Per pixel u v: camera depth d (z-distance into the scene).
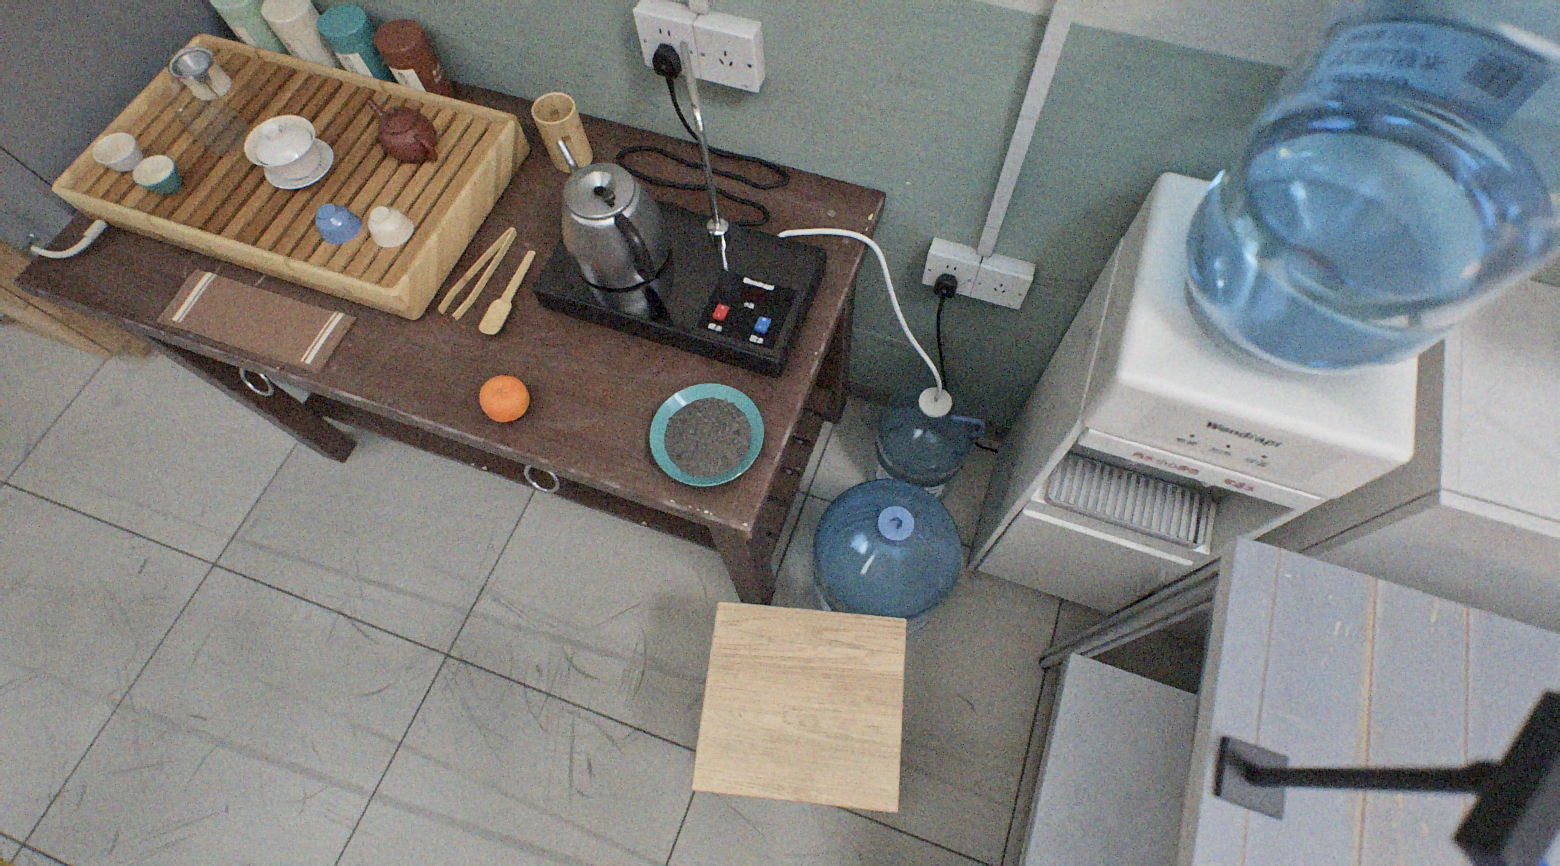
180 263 1.140
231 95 1.200
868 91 1.020
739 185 1.182
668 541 1.699
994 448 1.776
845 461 1.770
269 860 1.458
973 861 1.436
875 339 1.573
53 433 1.835
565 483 1.577
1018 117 0.977
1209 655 0.813
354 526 1.726
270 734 1.549
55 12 1.126
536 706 1.562
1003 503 1.377
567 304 1.049
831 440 1.792
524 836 1.466
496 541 1.706
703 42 0.998
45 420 1.850
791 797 1.077
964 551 1.678
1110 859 1.233
